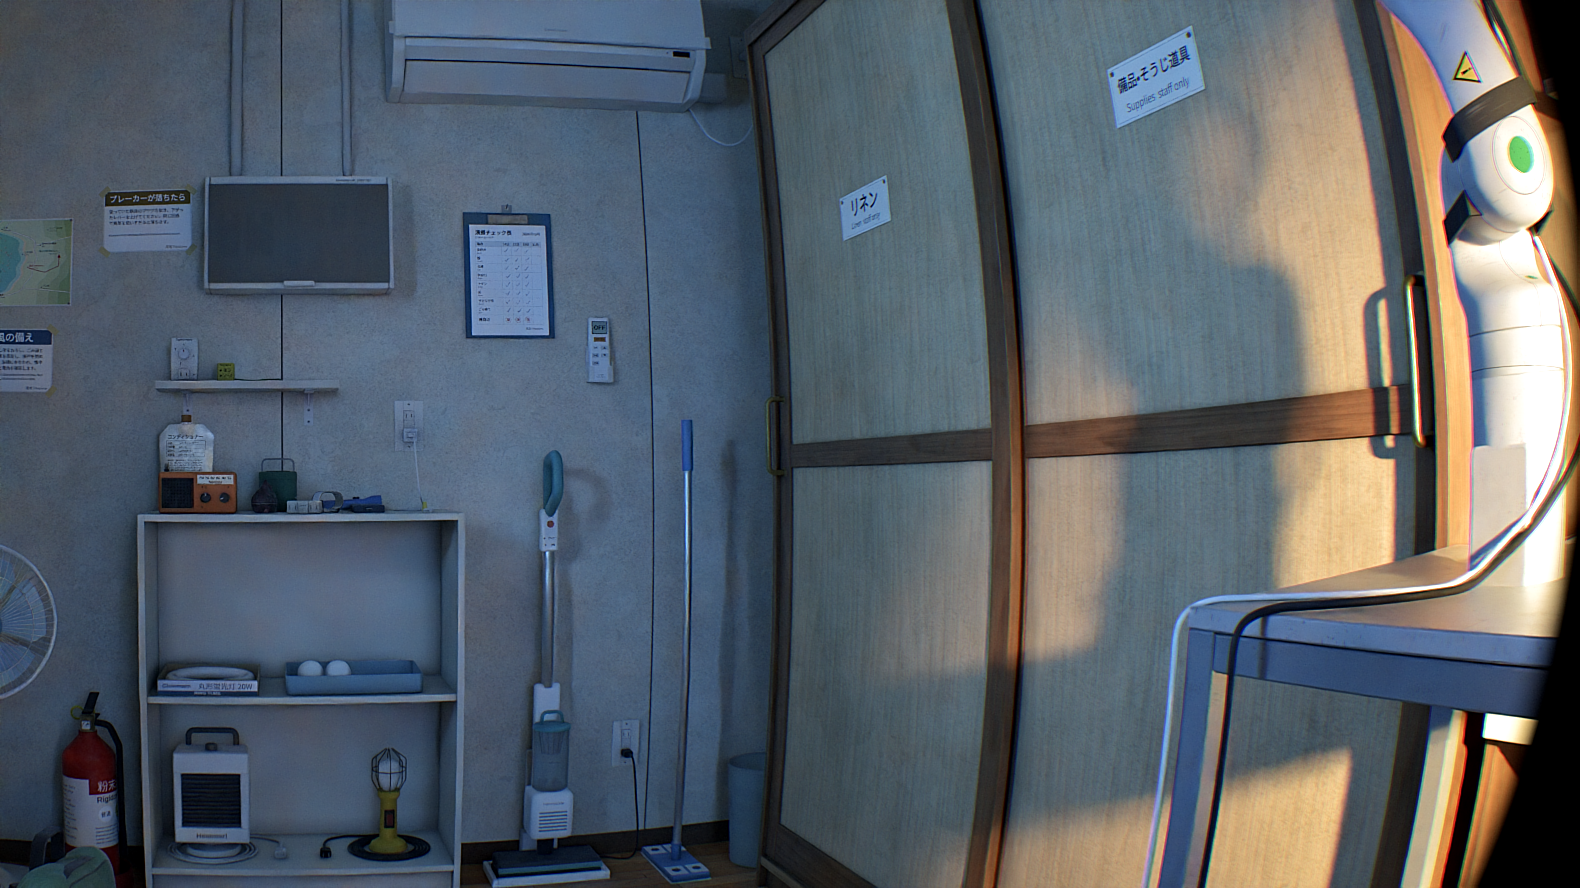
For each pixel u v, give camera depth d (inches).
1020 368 60.34
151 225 110.76
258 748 106.22
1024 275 60.05
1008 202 61.11
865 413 79.60
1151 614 46.60
